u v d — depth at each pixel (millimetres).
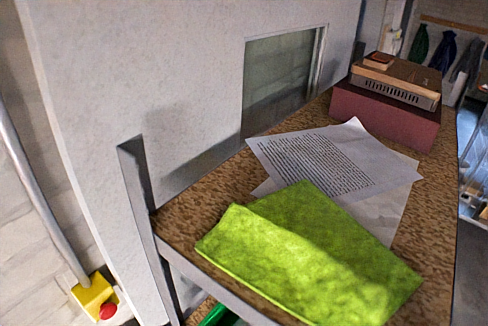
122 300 576
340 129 595
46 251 374
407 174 471
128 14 291
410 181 454
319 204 396
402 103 560
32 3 204
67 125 282
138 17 303
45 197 333
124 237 424
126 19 291
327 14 752
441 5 3418
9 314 350
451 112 750
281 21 567
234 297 281
